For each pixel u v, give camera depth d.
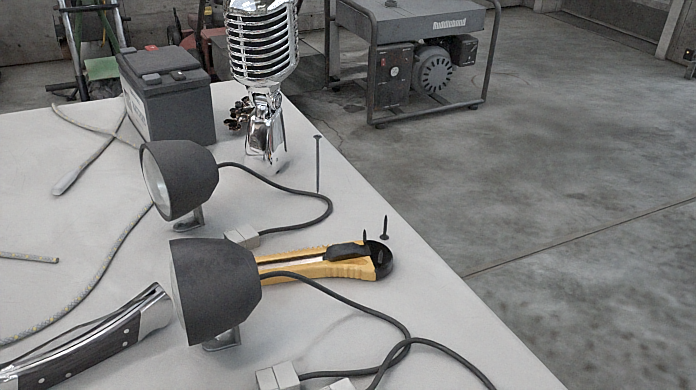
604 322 1.423
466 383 0.360
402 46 2.179
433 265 0.457
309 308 0.412
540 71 2.915
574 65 3.006
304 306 0.414
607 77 2.871
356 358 0.375
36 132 0.630
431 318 0.408
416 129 2.310
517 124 2.377
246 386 0.354
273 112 0.553
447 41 2.455
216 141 0.625
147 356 0.371
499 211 1.827
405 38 2.200
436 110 2.395
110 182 0.548
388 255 0.448
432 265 0.457
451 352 0.375
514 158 2.127
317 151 0.512
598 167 2.088
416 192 1.908
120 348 0.371
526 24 3.626
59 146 0.605
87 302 0.411
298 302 0.417
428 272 0.450
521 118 2.428
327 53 2.497
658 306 1.477
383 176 1.990
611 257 1.644
